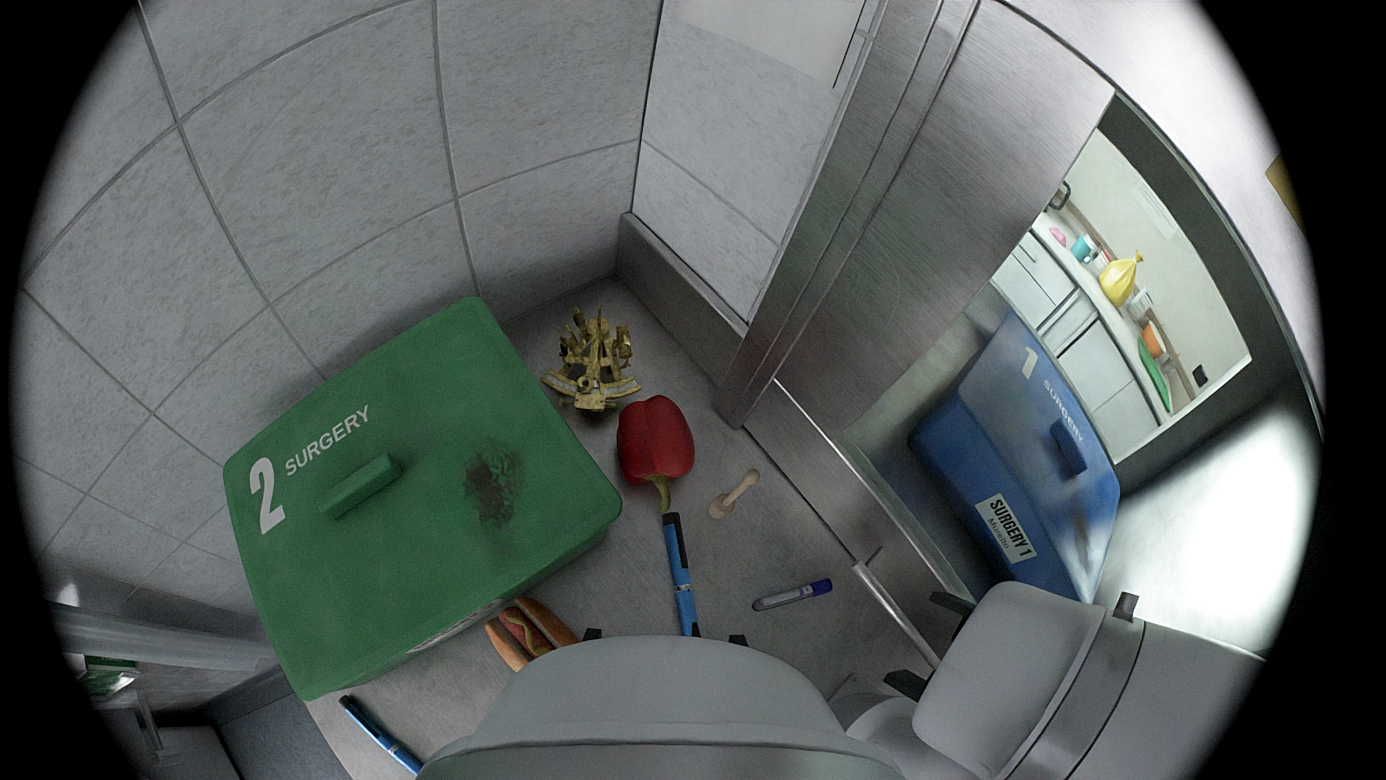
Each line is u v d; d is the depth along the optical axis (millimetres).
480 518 288
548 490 307
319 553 243
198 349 199
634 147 416
